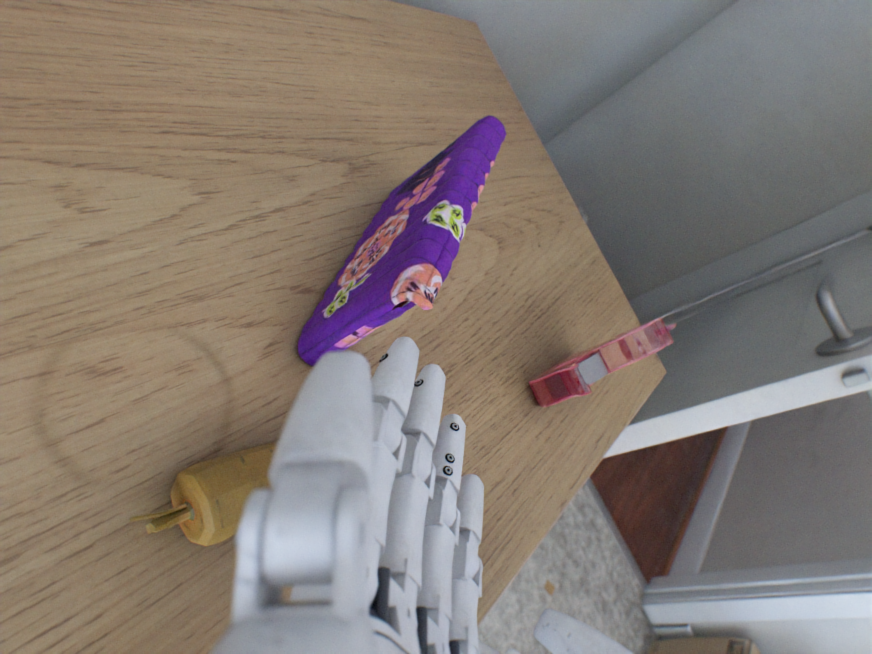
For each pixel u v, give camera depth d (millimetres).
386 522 138
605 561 1806
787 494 2123
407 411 168
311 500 70
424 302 237
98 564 208
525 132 615
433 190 314
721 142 1330
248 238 309
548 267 534
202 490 214
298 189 349
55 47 274
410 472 161
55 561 200
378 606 120
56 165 253
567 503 415
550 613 171
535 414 430
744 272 1372
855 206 1209
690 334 1157
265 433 273
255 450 243
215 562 235
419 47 524
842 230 1235
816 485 2084
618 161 1479
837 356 608
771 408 636
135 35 309
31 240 234
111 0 307
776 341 802
